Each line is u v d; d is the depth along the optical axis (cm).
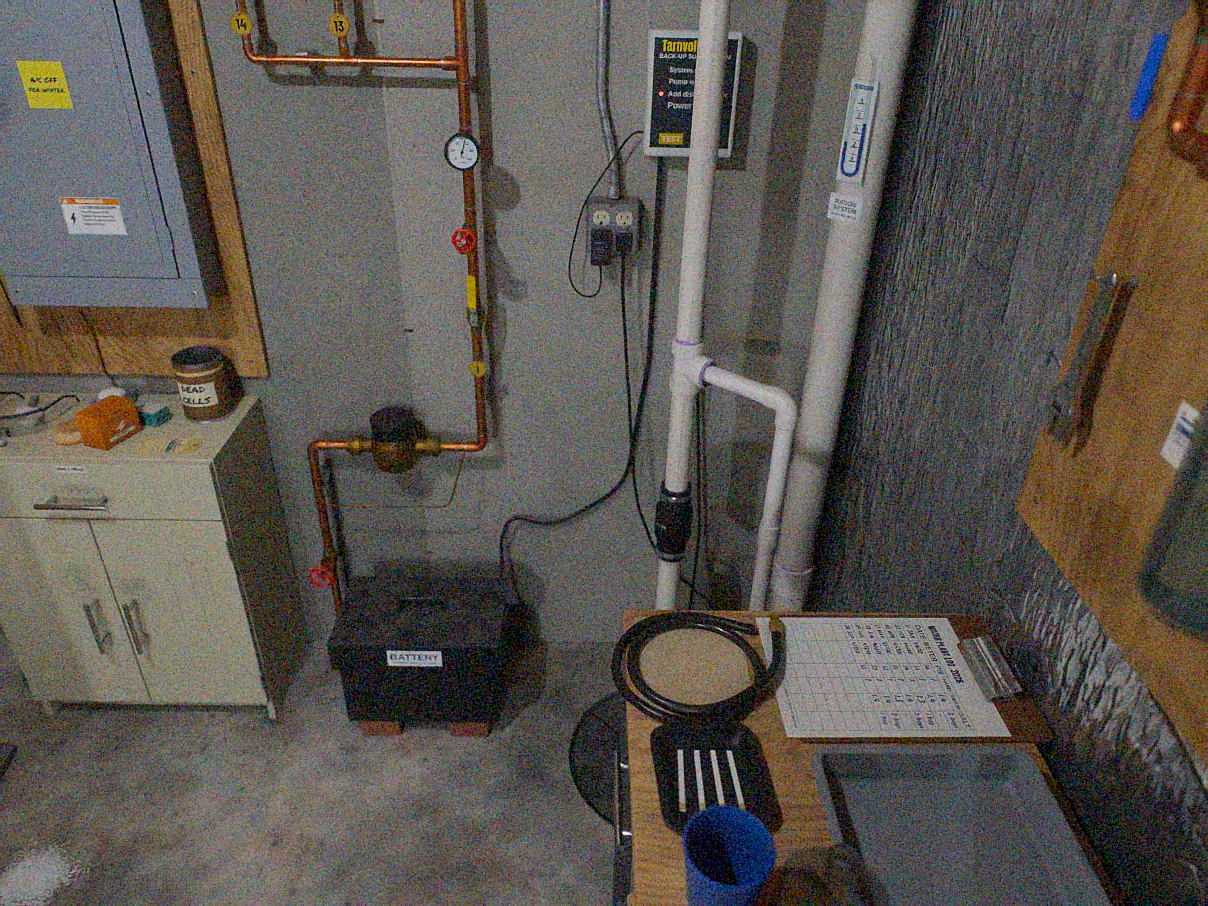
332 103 164.1
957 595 134.9
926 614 125.1
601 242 169.4
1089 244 100.5
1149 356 86.7
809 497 198.6
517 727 209.4
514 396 196.7
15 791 190.8
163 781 194.0
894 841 92.9
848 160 160.9
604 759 202.2
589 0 155.3
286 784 194.0
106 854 178.3
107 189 158.3
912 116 156.3
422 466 206.3
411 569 222.5
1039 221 111.5
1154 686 85.1
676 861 90.7
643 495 210.8
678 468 175.9
